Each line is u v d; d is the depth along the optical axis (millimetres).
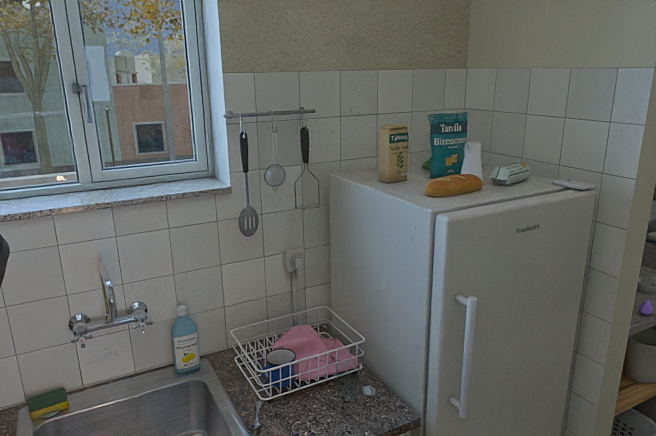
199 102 1646
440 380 1336
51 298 1432
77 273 1447
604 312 1566
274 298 1778
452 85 1912
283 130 1635
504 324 1401
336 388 1506
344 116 1729
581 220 1447
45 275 1408
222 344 1726
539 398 1574
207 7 1528
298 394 1481
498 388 1461
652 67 1338
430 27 1801
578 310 1555
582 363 1664
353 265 1650
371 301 1582
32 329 1428
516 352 1459
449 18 1829
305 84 1631
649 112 1371
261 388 1511
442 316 1283
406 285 1399
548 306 1476
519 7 1673
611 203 1493
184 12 1563
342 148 1755
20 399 1460
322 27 1609
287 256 1717
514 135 1771
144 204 1487
